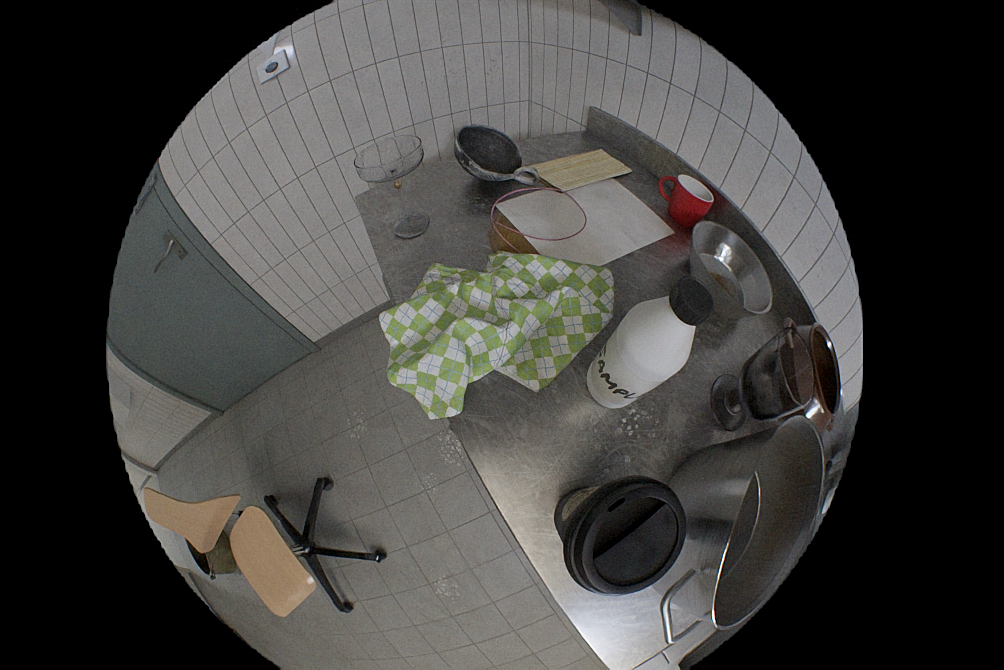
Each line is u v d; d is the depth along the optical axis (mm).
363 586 894
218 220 551
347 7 180
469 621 823
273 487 1086
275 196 645
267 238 745
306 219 792
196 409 1066
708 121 304
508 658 708
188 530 357
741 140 260
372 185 834
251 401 1286
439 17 359
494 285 359
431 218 481
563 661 667
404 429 1204
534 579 904
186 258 538
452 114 726
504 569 934
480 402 345
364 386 1293
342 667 598
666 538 139
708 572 124
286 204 695
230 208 556
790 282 308
